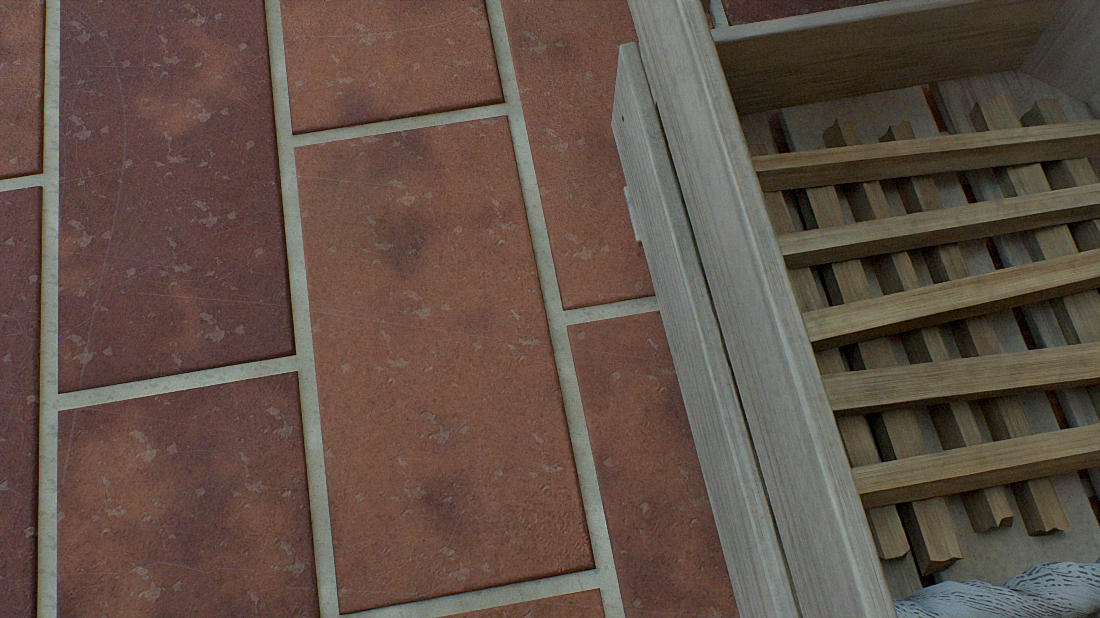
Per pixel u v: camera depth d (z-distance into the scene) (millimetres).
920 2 455
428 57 536
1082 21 472
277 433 457
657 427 458
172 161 513
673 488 447
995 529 426
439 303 482
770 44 456
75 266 490
